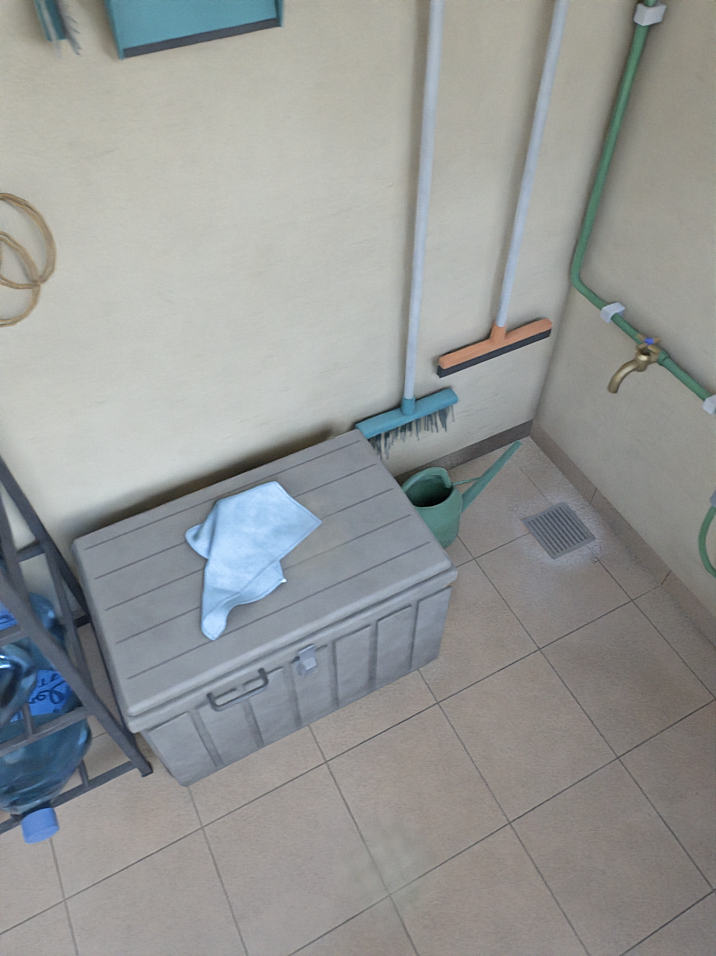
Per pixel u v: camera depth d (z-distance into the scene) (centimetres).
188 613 133.8
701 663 179.4
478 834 155.7
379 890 149.3
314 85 113.7
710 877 150.3
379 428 176.3
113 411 141.5
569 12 125.8
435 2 108.5
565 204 159.7
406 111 124.6
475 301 168.8
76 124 101.6
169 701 126.5
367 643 148.1
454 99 127.4
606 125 148.7
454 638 184.1
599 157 154.3
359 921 145.9
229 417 157.8
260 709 146.4
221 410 155.2
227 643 130.0
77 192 108.3
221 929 145.3
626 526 197.6
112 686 166.6
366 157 127.4
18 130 98.7
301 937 144.3
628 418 180.2
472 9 117.0
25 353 123.4
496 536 203.2
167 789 162.0
